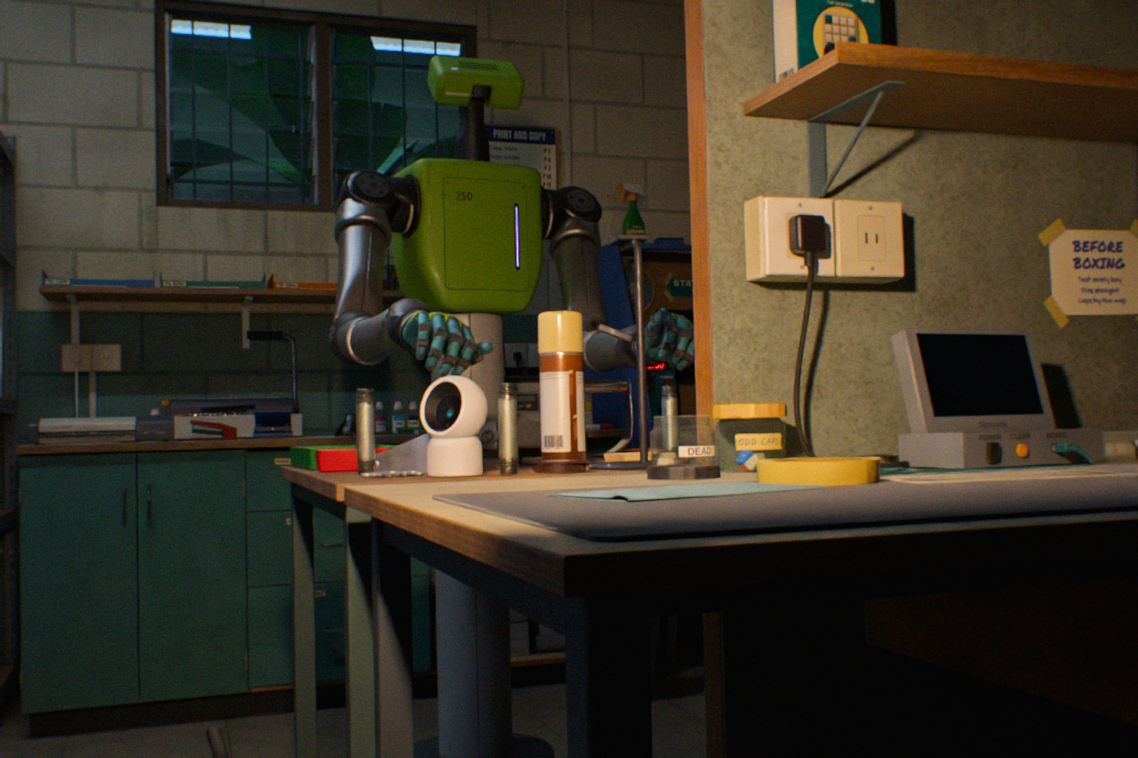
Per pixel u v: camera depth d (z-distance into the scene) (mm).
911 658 1293
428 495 914
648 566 490
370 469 1333
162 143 3764
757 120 1260
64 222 3641
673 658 3783
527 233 2292
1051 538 559
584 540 536
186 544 3134
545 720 3080
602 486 980
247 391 3797
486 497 824
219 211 3794
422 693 3382
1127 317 1415
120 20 3721
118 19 3720
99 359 3613
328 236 3905
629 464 1295
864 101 1198
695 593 536
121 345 3652
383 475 1258
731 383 1236
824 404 1272
